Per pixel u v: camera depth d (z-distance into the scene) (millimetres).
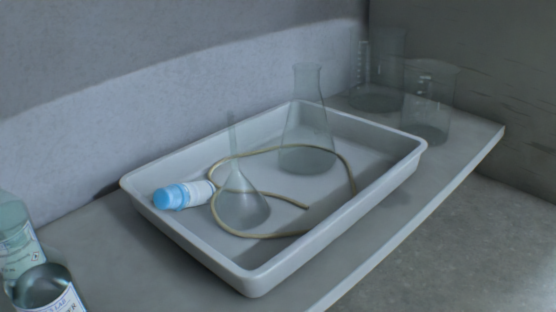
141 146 577
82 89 479
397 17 786
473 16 667
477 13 658
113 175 557
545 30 574
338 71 849
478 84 716
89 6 444
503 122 705
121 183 479
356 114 746
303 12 717
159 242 453
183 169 556
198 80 611
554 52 577
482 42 675
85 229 471
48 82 440
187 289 391
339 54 833
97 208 510
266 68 703
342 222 442
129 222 485
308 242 387
